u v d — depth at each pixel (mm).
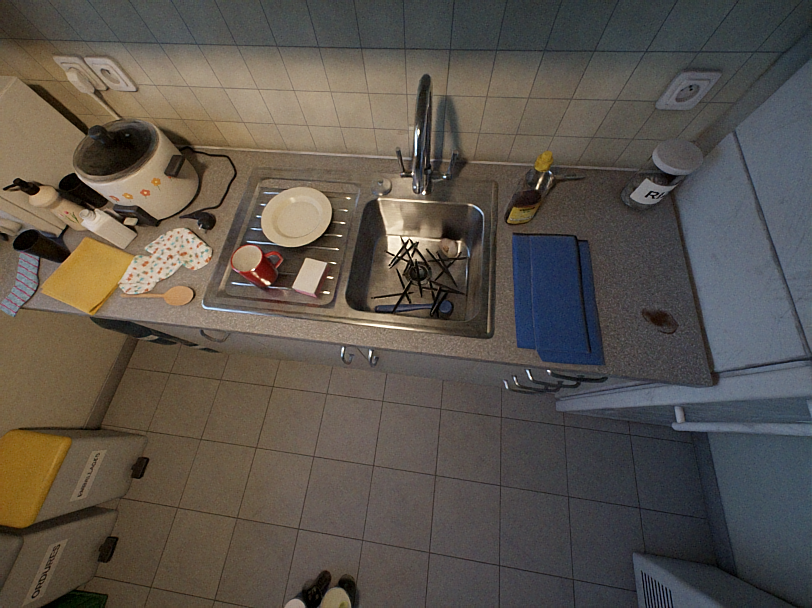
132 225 855
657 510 1346
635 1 558
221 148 1015
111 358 1639
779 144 605
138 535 1425
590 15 584
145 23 697
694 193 793
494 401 1543
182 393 1649
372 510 1405
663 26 586
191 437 1566
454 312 945
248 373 1667
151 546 1407
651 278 769
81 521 1301
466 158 926
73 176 901
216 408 1610
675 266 776
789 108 595
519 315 748
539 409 1518
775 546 1082
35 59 815
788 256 569
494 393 1557
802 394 531
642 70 656
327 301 802
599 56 642
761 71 633
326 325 774
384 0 602
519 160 908
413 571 1317
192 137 991
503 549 1326
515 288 774
